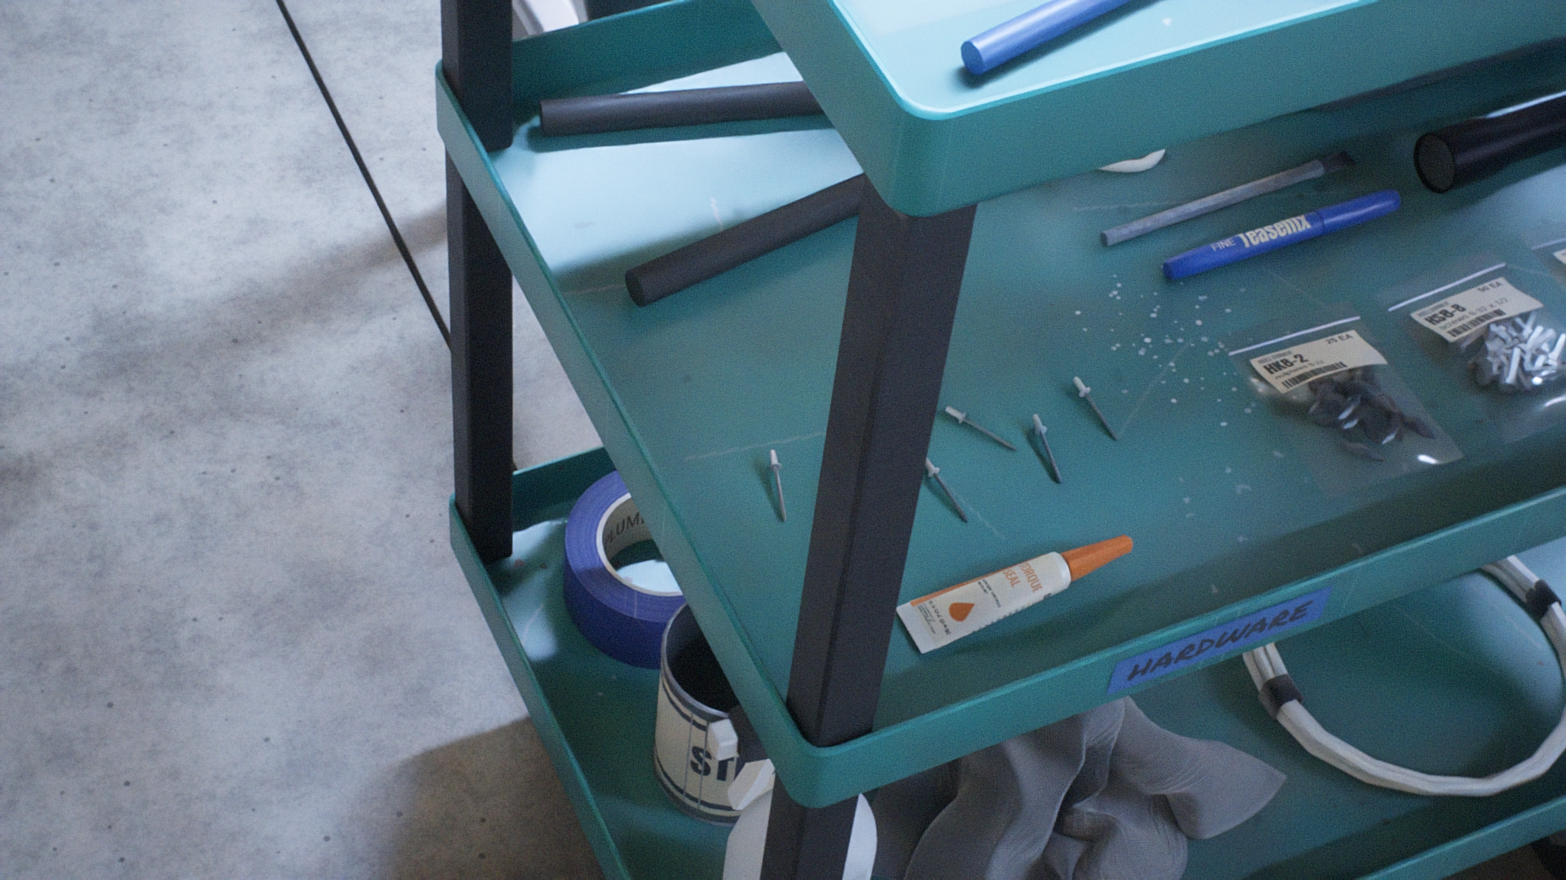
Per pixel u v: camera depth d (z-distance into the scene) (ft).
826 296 3.930
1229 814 4.645
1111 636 3.549
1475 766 4.816
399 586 5.518
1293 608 3.508
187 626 5.402
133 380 5.833
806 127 4.177
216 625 5.410
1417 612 5.045
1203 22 2.697
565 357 3.751
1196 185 4.166
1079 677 3.376
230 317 5.985
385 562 5.557
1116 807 4.632
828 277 3.958
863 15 2.658
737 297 3.913
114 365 5.858
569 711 4.718
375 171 6.344
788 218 3.949
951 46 2.638
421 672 5.376
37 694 5.261
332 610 5.461
